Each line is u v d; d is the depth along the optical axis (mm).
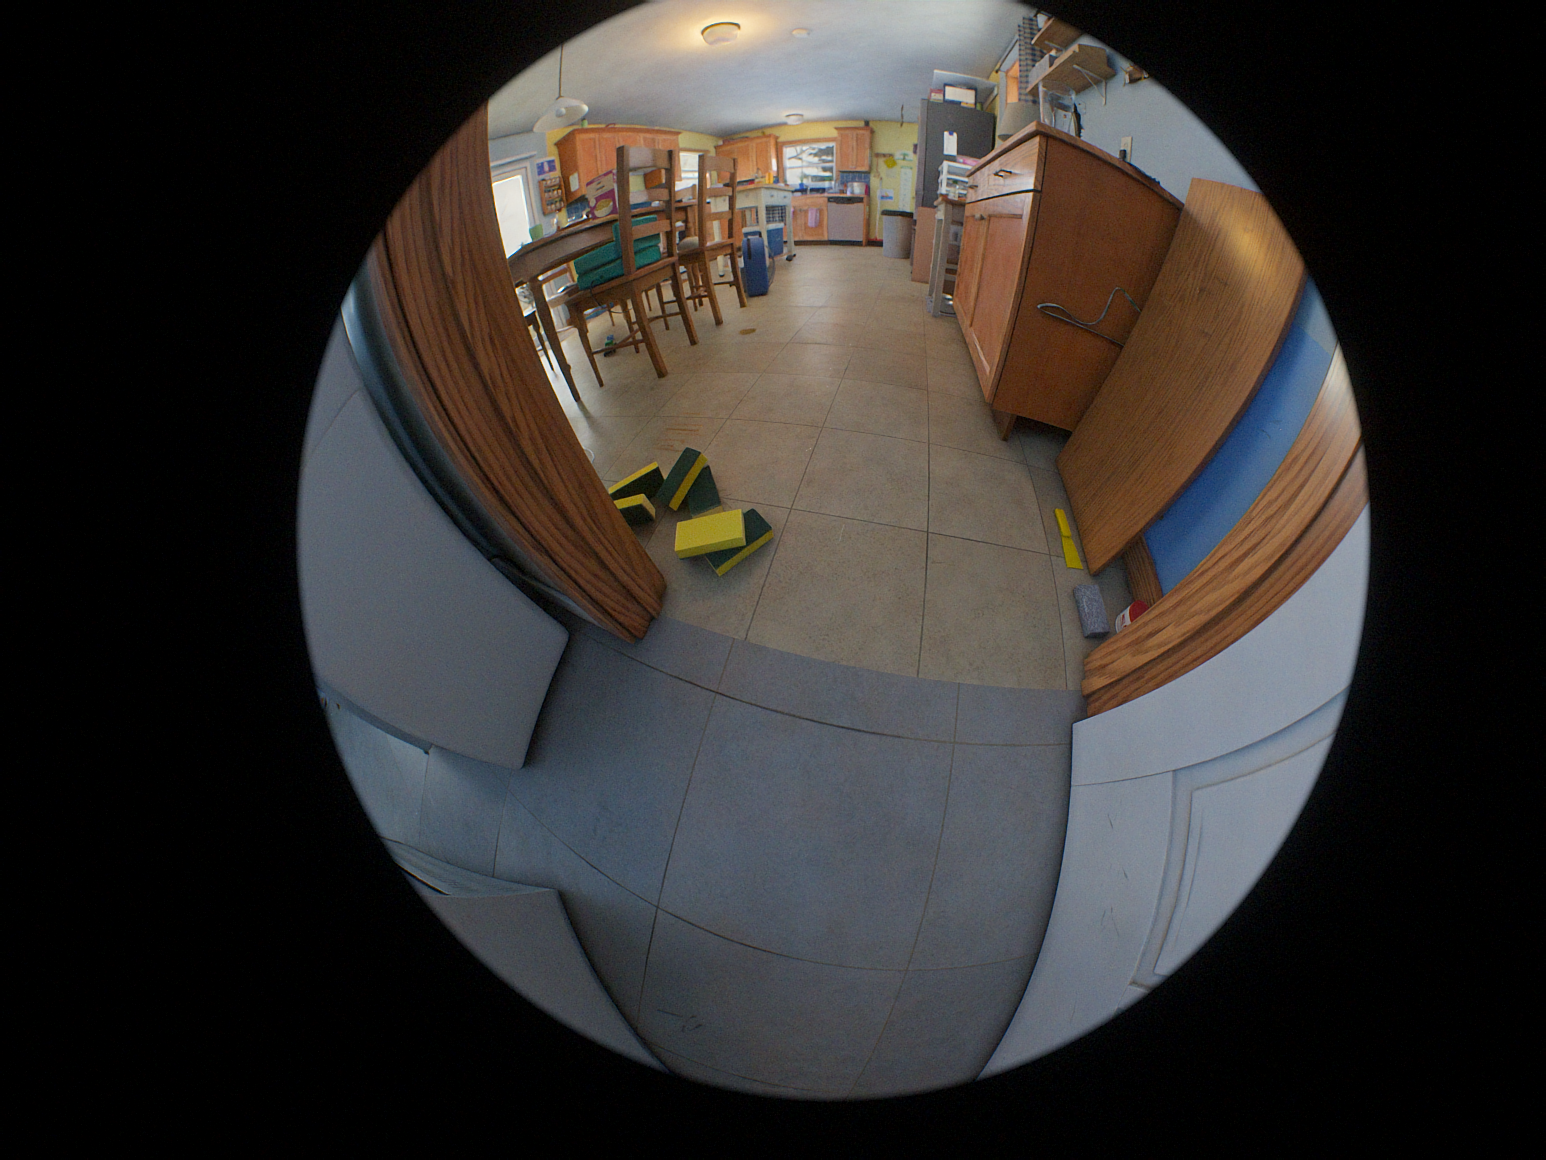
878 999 162
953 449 859
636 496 654
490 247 112
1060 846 300
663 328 1637
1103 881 173
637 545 502
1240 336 171
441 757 265
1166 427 403
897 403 994
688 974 171
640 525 702
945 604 588
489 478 218
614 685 480
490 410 195
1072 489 736
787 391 1039
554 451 300
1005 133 589
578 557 369
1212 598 212
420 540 185
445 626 225
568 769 369
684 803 375
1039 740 423
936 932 244
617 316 2130
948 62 760
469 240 83
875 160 3257
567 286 1421
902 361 1195
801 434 891
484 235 97
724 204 2006
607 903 229
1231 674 139
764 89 1485
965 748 432
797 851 343
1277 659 79
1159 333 390
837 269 2580
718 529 612
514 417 223
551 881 216
